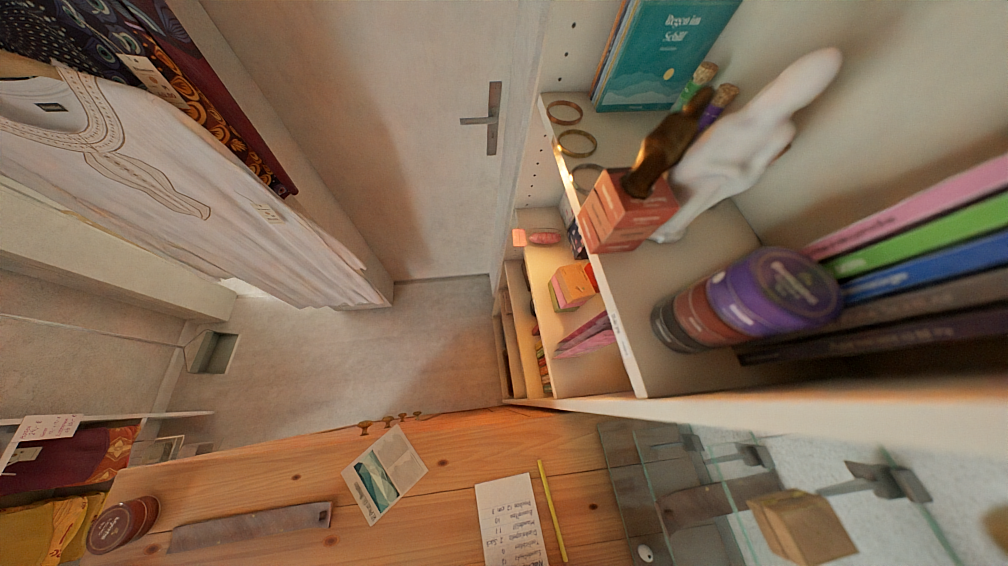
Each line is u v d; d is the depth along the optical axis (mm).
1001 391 86
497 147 913
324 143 831
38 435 835
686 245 304
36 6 367
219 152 512
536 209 692
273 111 720
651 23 315
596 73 401
